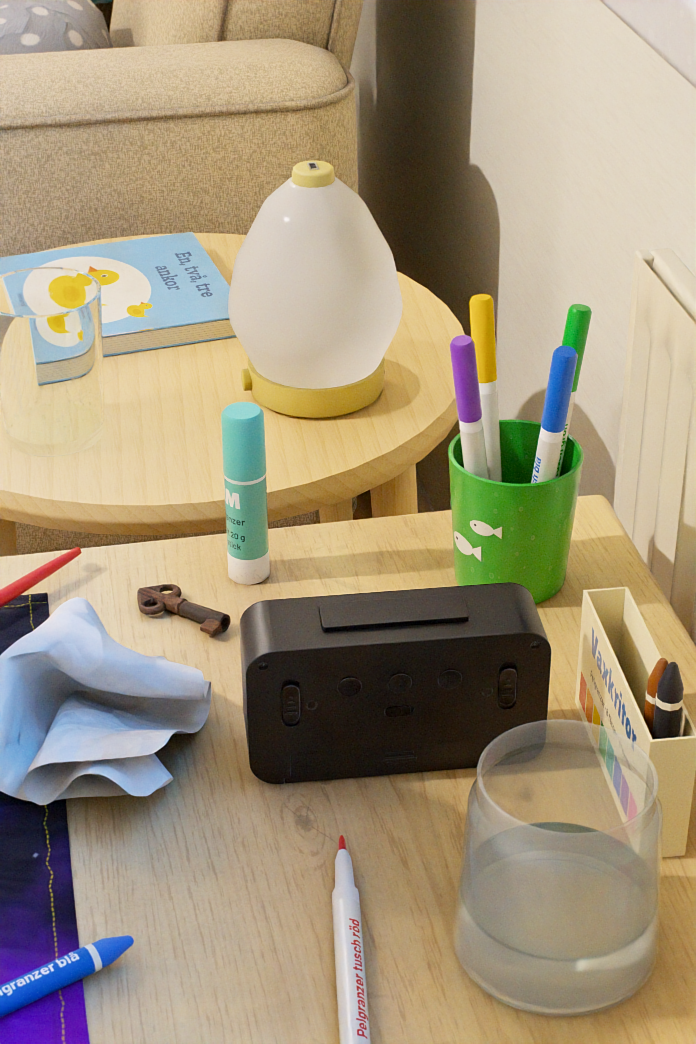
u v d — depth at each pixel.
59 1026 0.670
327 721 0.771
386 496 1.120
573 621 0.891
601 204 1.227
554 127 1.316
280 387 1.100
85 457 1.072
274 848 0.753
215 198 1.396
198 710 0.829
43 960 0.698
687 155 1.058
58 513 1.033
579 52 1.240
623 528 0.966
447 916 0.719
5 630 0.886
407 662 0.760
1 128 1.339
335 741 0.778
